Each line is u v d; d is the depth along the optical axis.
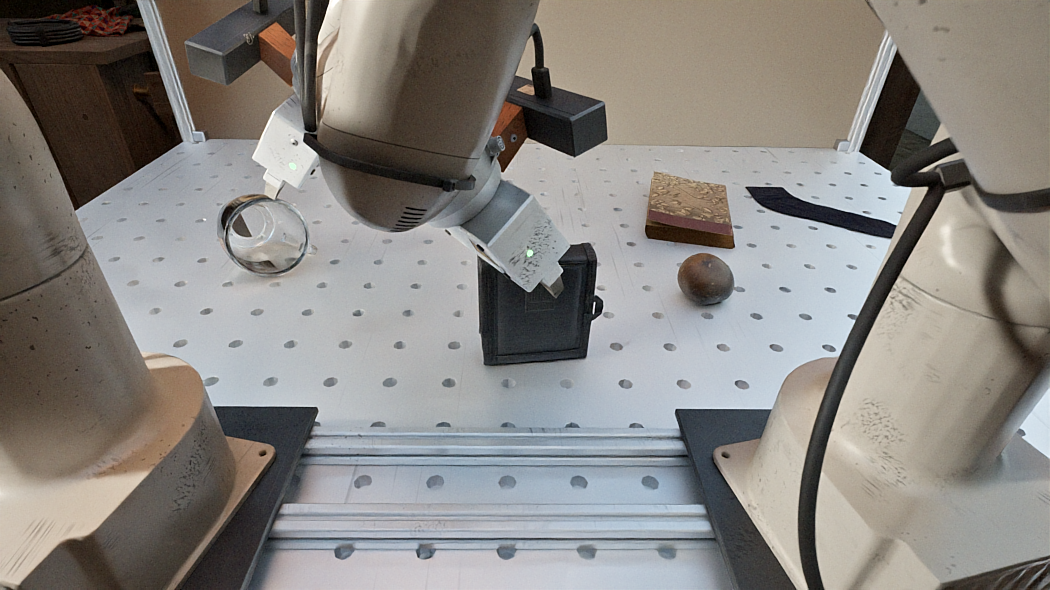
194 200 0.773
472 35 0.215
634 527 0.339
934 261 0.230
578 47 0.916
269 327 0.533
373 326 0.537
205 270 0.618
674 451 0.393
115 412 0.271
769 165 0.934
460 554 0.343
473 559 0.341
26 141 0.215
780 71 0.941
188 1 0.872
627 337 0.530
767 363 0.502
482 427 0.404
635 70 0.937
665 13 0.889
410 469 0.397
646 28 0.901
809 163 0.946
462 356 0.502
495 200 0.352
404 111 0.231
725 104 0.971
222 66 0.402
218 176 0.853
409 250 0.665
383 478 0.390
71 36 1.375
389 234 0.699
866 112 0.966
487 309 0.456
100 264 0.625
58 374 0.243
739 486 0.352
